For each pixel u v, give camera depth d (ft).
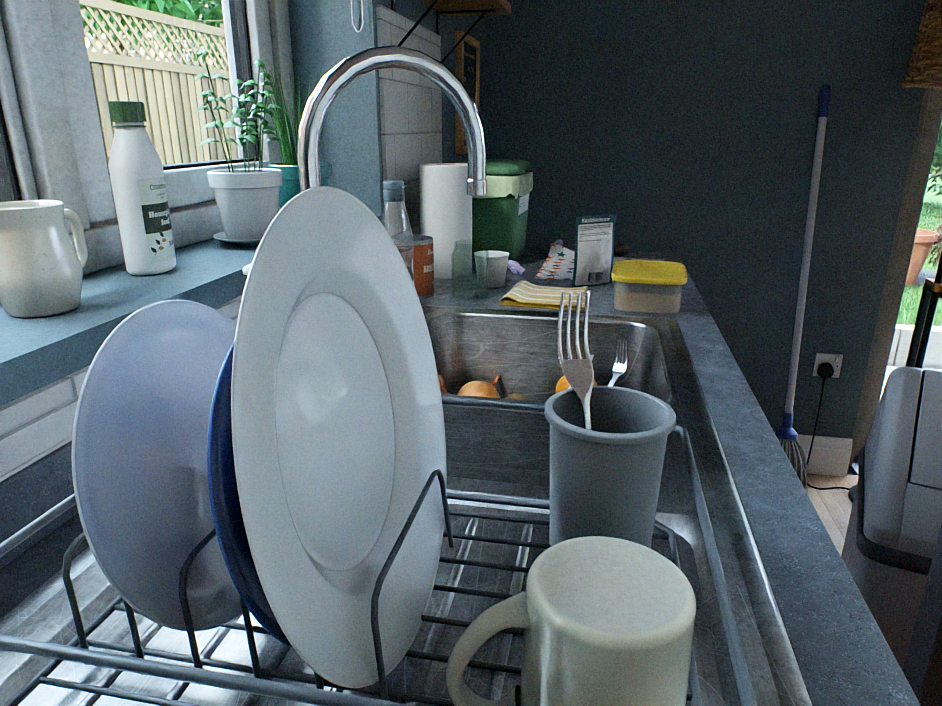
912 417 3.326
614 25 6.919
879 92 6.636
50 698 1.232
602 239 4.259
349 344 1.319
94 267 2.563
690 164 7.199
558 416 1.422
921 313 7.029
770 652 1.308
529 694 0.999
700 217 7.352
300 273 1.058
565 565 1.018
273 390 0.944
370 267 1.352
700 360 2.966
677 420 2.344
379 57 2.329
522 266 4.953
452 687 1.032
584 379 1.563
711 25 6.743
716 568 1.054
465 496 1.795
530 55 7.173
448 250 4.492
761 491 1.903
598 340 3.572
